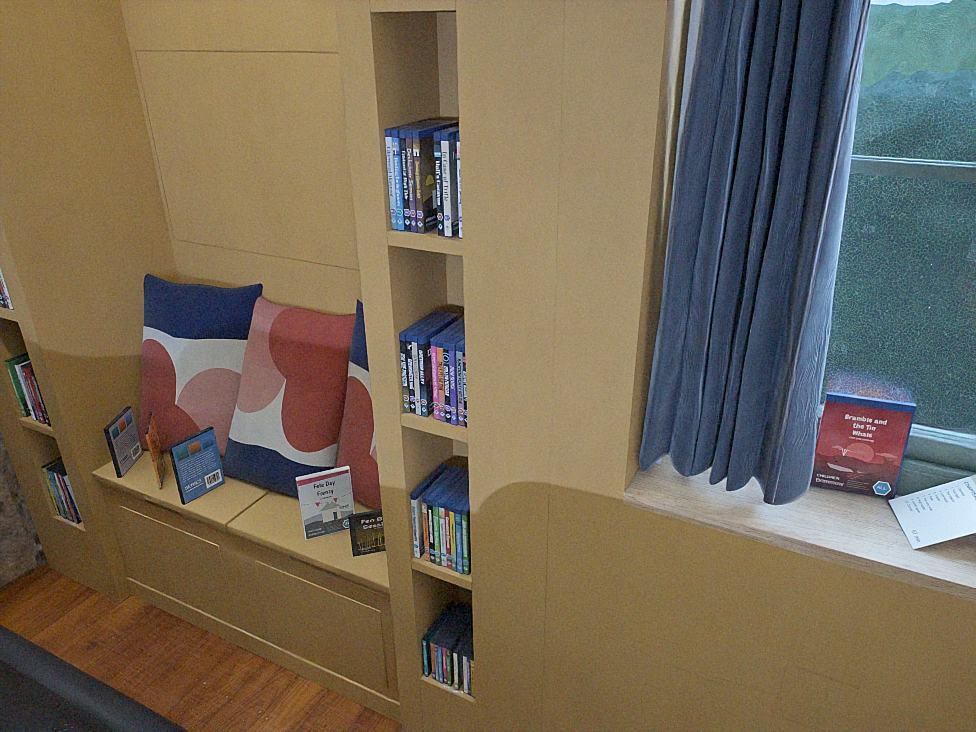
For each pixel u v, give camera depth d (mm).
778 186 964
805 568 1148
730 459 1186
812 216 956
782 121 977
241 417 2073
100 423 2173
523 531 1401
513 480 1360
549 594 1436
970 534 1140
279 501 2029
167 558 2193
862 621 1138
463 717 1738
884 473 1213
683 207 1031
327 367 1980
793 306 1045
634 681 1423
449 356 1328
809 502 1220
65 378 2044
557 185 1084
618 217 1060
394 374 1394
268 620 2063
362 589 1801
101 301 2097
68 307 2011
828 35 915
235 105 1929
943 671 1108
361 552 1816
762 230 1033
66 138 1914
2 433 2276
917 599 1081
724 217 1054
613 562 1327
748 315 1093
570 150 1054
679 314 1135
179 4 1882
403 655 1750
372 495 1924
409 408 1430
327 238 1965
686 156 999
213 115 1979
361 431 1928
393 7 1094
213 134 2006
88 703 898
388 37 1166
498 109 1080
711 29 916
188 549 2113
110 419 2201
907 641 1116
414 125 1236
